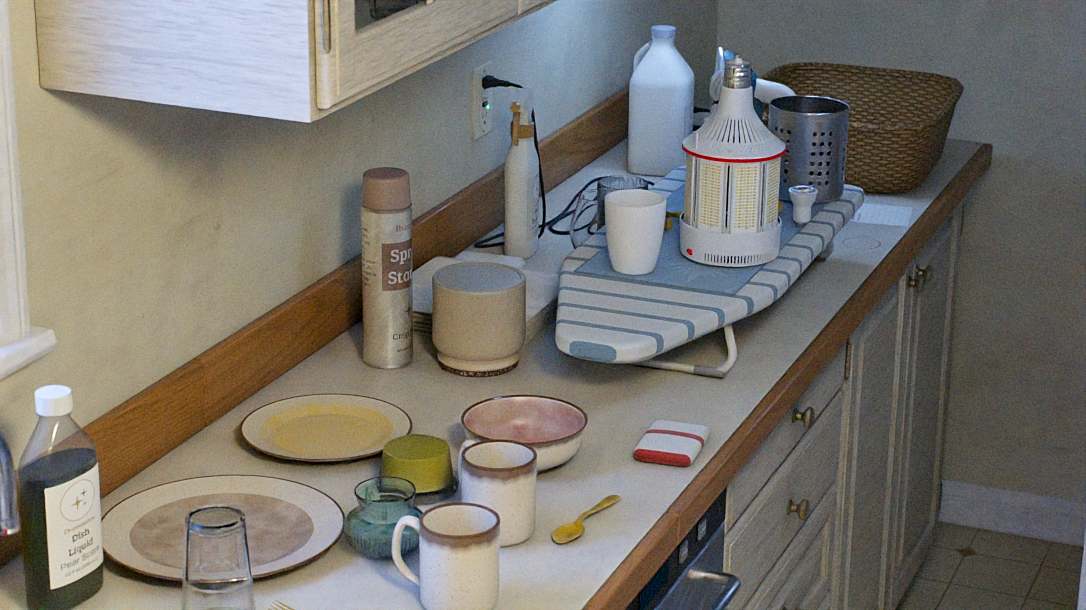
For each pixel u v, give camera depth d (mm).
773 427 2917
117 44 2329
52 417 2491
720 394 2924
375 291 2943
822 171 3336
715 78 3401
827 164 3439
